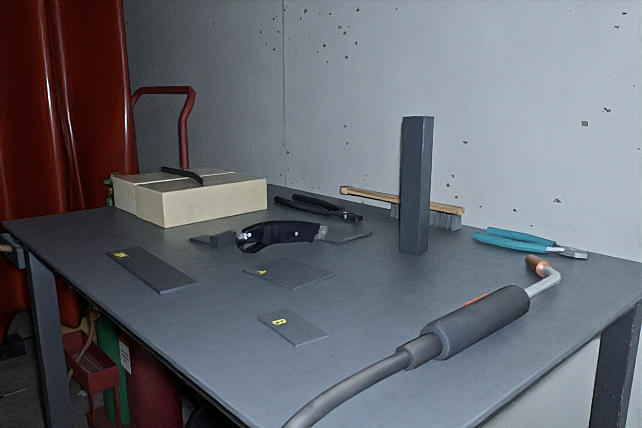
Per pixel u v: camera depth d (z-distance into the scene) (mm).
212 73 1495
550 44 784
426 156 741
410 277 677
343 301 599
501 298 521
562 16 765
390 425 376
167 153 1782
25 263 979
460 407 397
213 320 549
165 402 1530
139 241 838
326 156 1192
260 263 731
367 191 1048
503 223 888
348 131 1128
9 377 2046
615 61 722
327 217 1000
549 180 818
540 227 840
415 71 974
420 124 724
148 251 786
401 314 564
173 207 920
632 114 717
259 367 455
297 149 1264
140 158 1954
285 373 445
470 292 626
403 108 1008
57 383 1023
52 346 1004
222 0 1403
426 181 752
